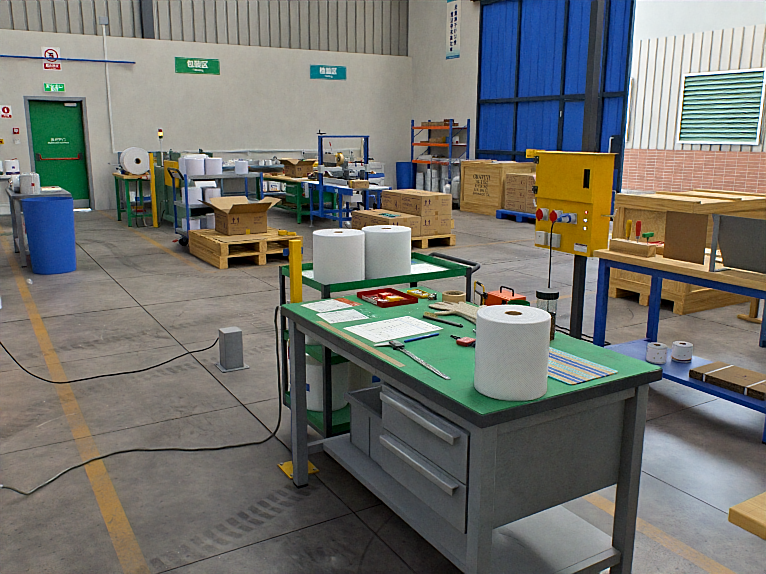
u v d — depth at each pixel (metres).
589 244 4.352
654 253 3.924
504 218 12.064
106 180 13.234
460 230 10.645
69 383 4.165
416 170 16.197
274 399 3.927
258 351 4.780
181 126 13.761
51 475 3.055
